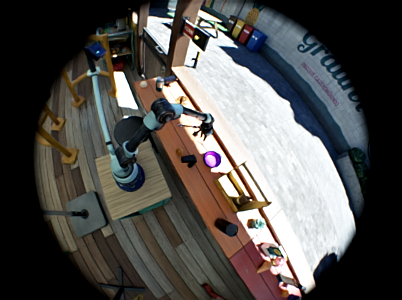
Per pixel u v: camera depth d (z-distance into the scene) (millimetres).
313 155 2988
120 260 1213
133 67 2224
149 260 1318
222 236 775
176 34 838
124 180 585
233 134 1022
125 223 1398
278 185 2251
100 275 1051
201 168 900
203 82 2665
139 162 806
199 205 808
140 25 1366
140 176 714
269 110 3001
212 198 847
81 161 1462
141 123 1120
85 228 1159
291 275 777
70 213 926
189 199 1734
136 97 2060
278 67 4282
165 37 3123
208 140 996
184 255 1454
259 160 2314
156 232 1469
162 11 4344
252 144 2401
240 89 2959
